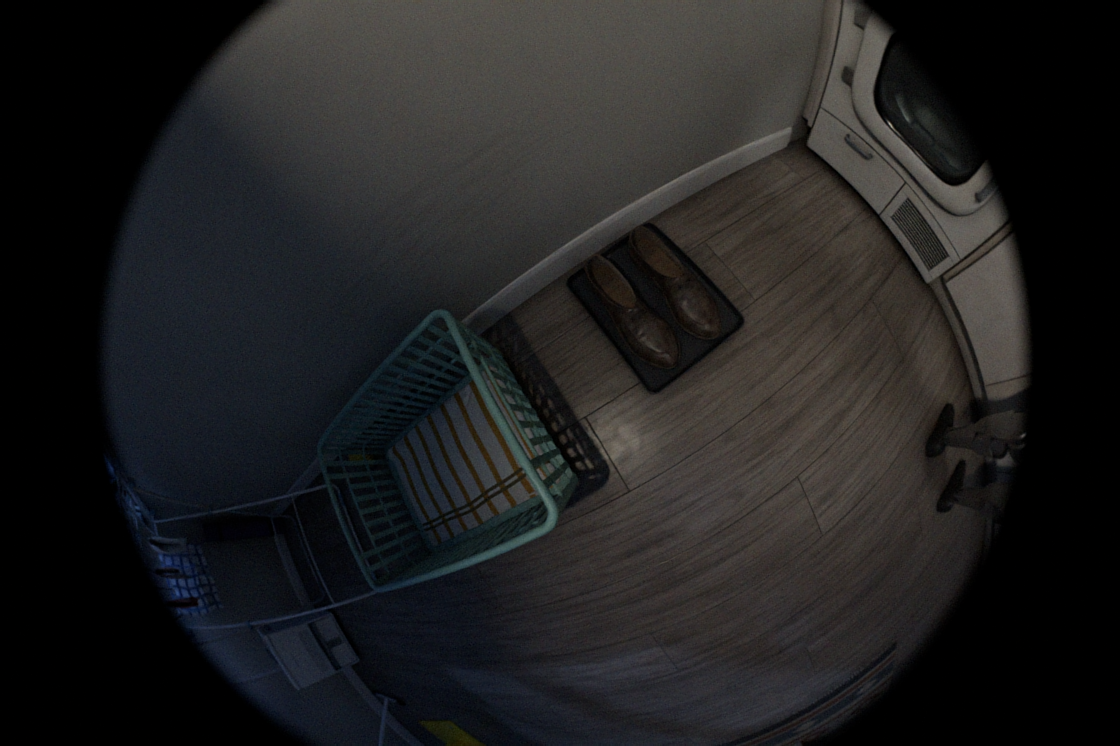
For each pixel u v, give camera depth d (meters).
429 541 0.634
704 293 0.549
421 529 0.648
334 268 0.348
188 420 0.251
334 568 0.801
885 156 0.271
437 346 0.544
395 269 0.432
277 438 0.562
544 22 0.178
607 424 0.603
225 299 0.222
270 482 0.713
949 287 0.242
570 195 0.497
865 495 0.366
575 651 0.493
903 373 0.375
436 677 0.563
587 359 0.644
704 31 0.214
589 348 0.647
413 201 0.345
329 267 0.340
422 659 0.596
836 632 0.265
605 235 0.645
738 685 0.318
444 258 0.479
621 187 0.535
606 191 0.529
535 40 0.201
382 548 0.519
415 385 0.601
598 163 0.451
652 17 0.190
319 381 0.525
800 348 0.499
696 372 0.567
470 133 0.297
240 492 0.602
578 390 0.636
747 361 0.536
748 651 0.357
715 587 0.448
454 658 0.569
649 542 0.522
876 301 0.432
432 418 0.693
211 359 0.252
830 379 0.461
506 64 0.223
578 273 0.674
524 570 0.585
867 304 0.443
